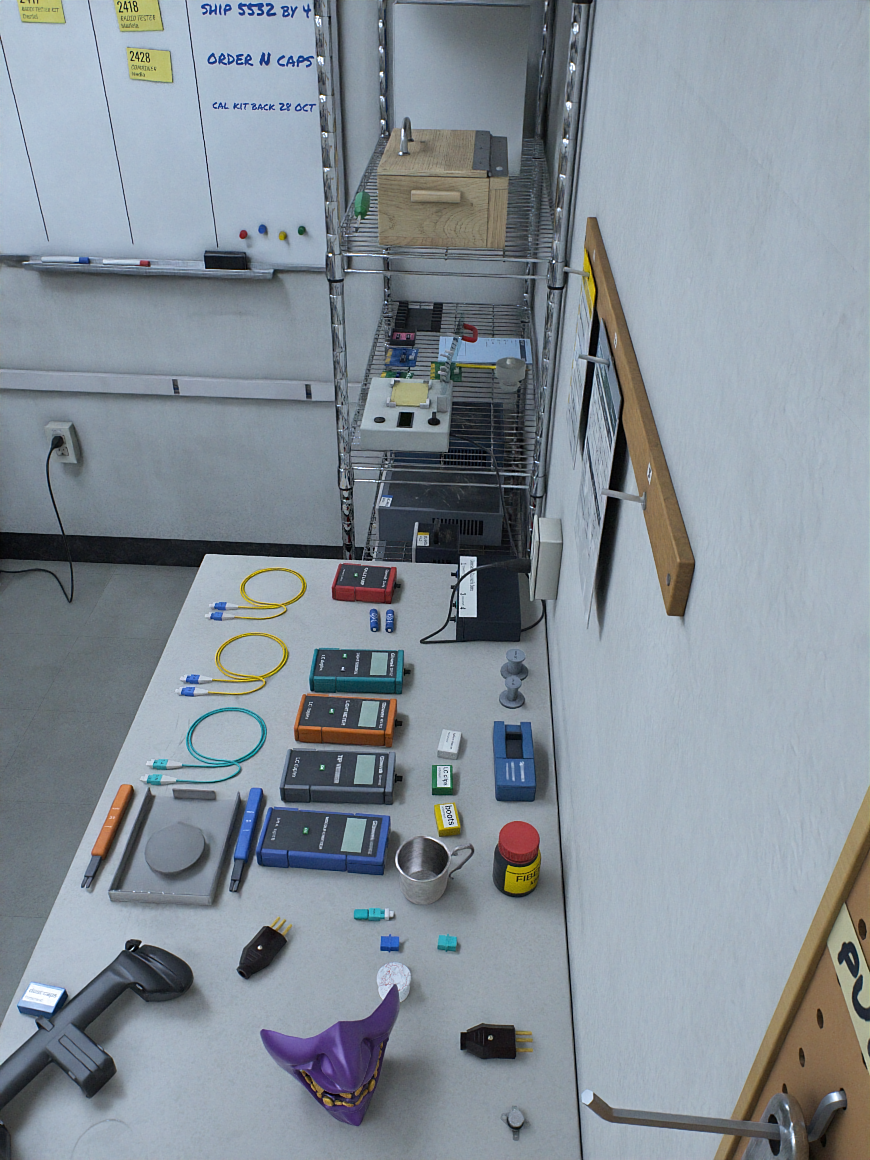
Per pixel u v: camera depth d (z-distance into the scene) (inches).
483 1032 41.80
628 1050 29.80
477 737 56.95
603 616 38.91
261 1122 39.35
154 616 112.71
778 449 17.59
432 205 60.55
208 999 43.54
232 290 99.39
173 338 102.89
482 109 74.43
